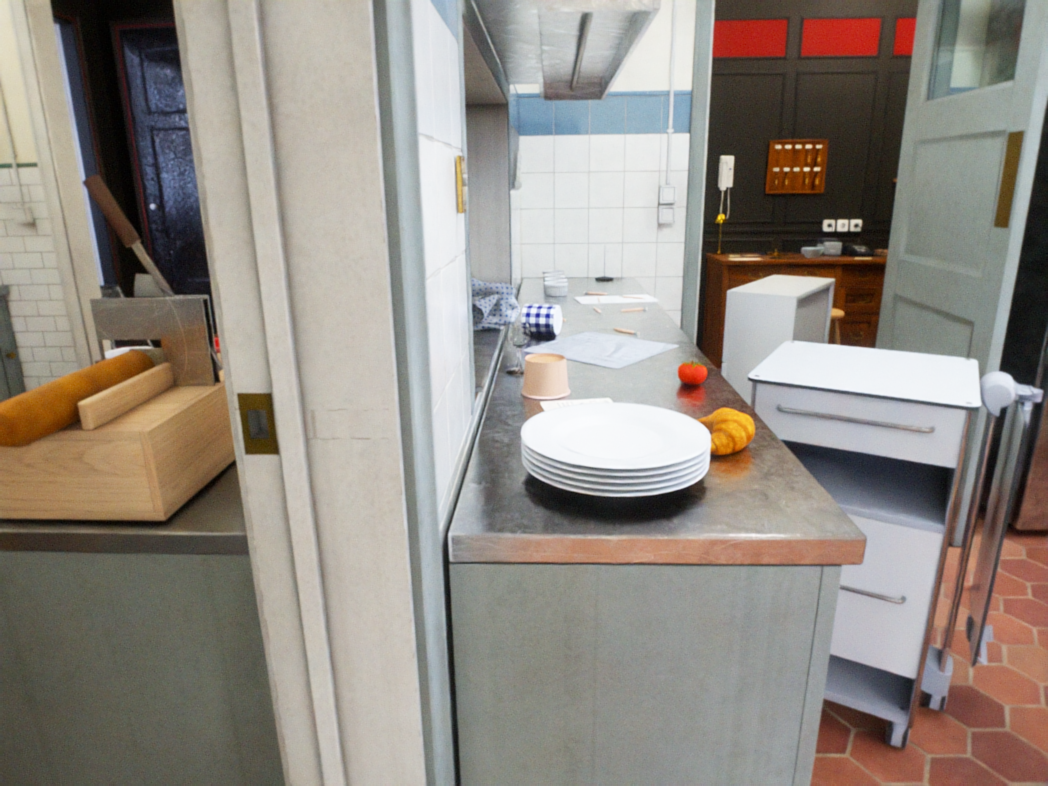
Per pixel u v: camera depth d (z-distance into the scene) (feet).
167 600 2.828
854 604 5.118
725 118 16.459
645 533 2.668
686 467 2.945
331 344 1.993
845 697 5.339
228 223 1.905
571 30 4.588
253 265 1.936
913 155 9.274
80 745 3.079
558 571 2.713
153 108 16.982
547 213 9.811
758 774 2.961
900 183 9.644
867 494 5.149
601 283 9.419
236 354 2.014
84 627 2.888
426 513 2.280
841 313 14.870
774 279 12.841
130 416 2.847
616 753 2.960
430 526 2.346
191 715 2.997
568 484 2.948
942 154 8.533
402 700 2.347
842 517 2.764
